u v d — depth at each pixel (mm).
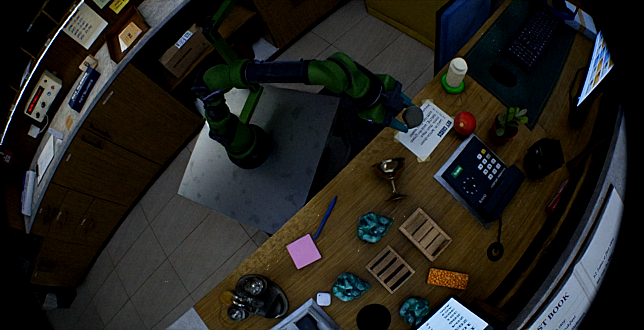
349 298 694
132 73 1206
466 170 716
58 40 987
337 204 807
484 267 646
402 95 573
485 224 680
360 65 1804
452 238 698
